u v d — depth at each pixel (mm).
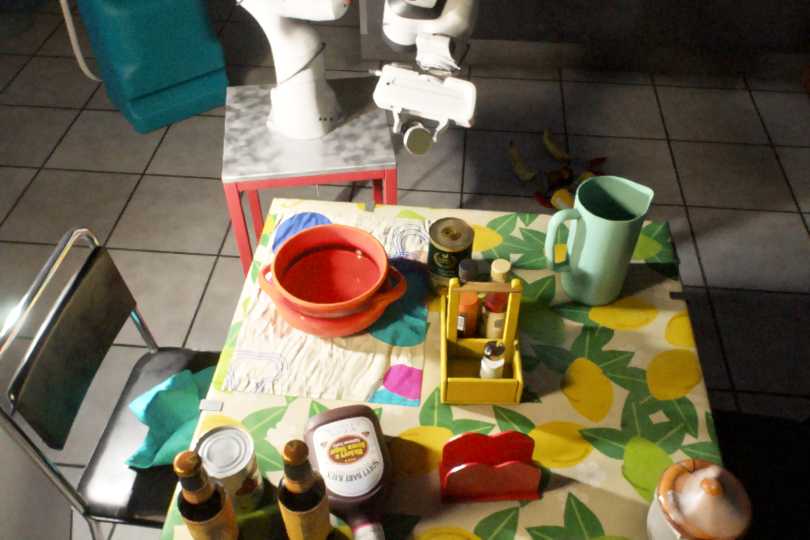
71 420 1277
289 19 1585
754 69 3191
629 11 3061
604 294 1280
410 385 1185
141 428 1470
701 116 3019
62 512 1751
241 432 999
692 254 2459
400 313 1292
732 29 3075
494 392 1134
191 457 838
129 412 1498
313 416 1074
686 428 1129
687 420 1139
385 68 1435
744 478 1390
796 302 2308
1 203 2651
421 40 1344
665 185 2711
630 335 1257
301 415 1147
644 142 2895
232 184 1648
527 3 3078
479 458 1063
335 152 1696
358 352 1232
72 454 1943
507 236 1429
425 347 1240
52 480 1273
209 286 2364
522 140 2907
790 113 3032
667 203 2640
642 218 1169
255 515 1033
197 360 1589
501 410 1153
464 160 2819
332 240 1328
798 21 3024
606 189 1251
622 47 3176
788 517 1336
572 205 2531
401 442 1114
